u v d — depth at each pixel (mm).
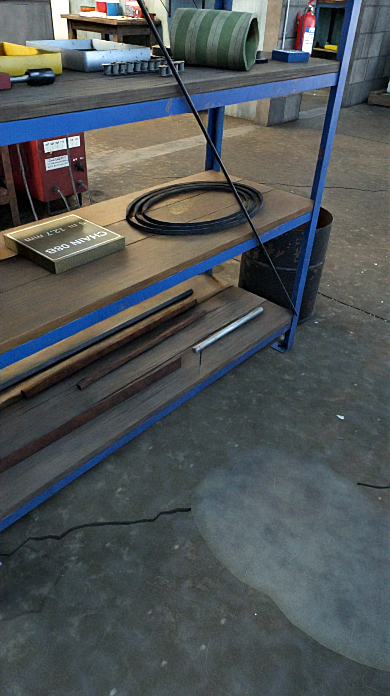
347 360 1815
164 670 974
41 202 2955
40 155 2539
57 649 996
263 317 1745
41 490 1134
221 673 974
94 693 938
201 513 1262
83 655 989
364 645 1026
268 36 4440
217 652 1004
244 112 5023
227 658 996
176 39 1089
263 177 3528
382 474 1391
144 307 1765
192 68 1108
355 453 1450
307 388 1678
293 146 4254
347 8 1278
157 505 1277
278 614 1069
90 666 974
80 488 1310
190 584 1113
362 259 2509
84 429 1274
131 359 1518
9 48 1032
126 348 1563
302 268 1648
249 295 1865
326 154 1447
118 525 1228
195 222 1336
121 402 1362
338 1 6415
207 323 1698
